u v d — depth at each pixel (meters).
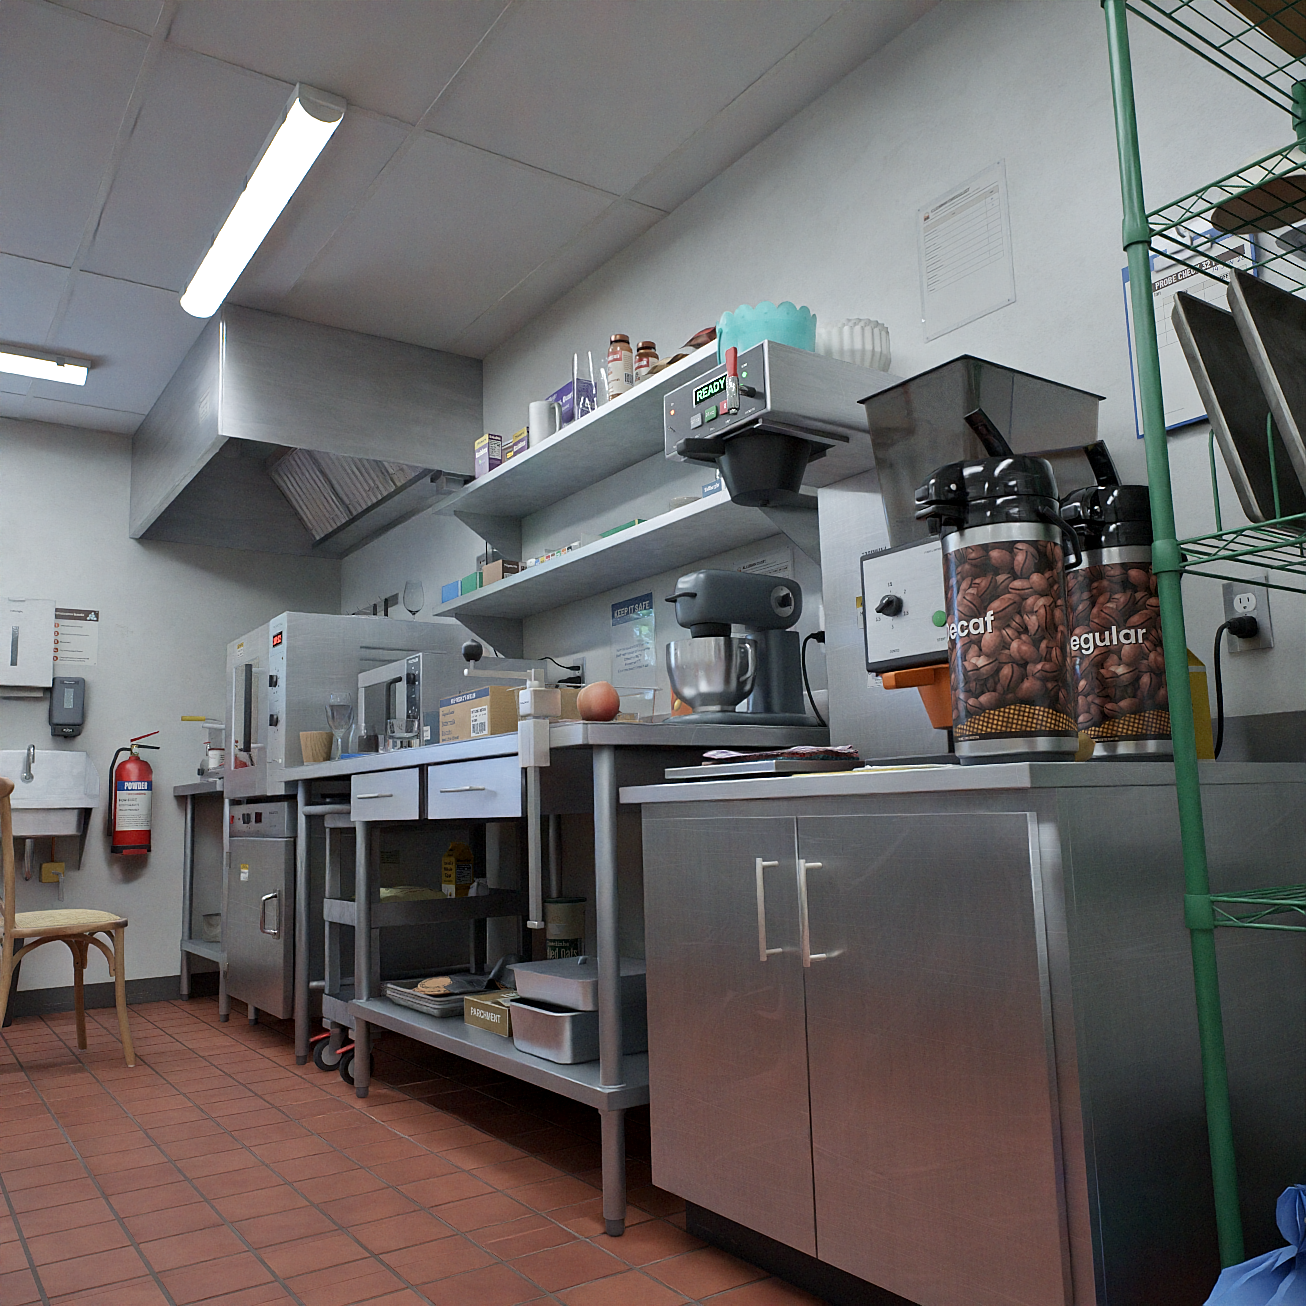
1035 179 2.171
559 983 2.236
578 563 2.997
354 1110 2.847
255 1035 3.885
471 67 2.555
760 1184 1.679
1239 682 1.793
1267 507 1.359
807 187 2.723
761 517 2.575
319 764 3.186
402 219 3.206
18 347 3.977
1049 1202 1.273
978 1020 1.367
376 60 2.530
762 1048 1.691
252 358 3.697
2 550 4.584
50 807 4.218
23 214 3.123
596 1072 2.105
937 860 1.432
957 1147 1.383
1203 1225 1.370
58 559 4.698
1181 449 1.895
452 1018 2.711
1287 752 1.703
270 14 2.377
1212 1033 1.267
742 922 1.745
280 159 2.784
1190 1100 1.388
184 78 2.573
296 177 2.860
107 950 3.474
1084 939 1.310
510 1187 2.226
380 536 4.966
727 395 1.855
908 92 2.462
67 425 4.766
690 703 2.378
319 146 2.738
